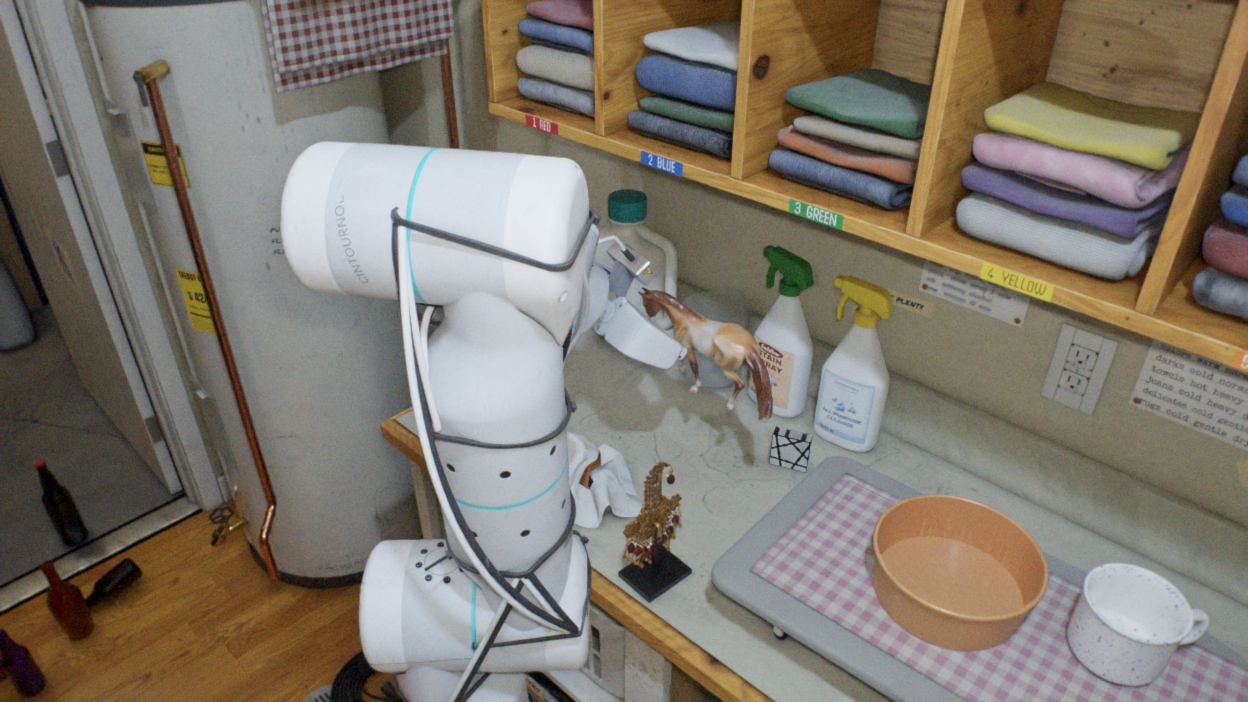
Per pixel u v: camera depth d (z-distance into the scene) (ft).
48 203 7.017
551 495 2.069
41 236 7.928
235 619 6.975
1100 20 2.962
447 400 1.813
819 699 3.040
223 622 6.946
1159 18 2.827
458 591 2.391
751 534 3.367
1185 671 2.771
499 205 1.606
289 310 5.832
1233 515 3.315
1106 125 2.625
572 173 1.666
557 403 1.926
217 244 5.499
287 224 1.664
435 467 1.769
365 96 5.671
